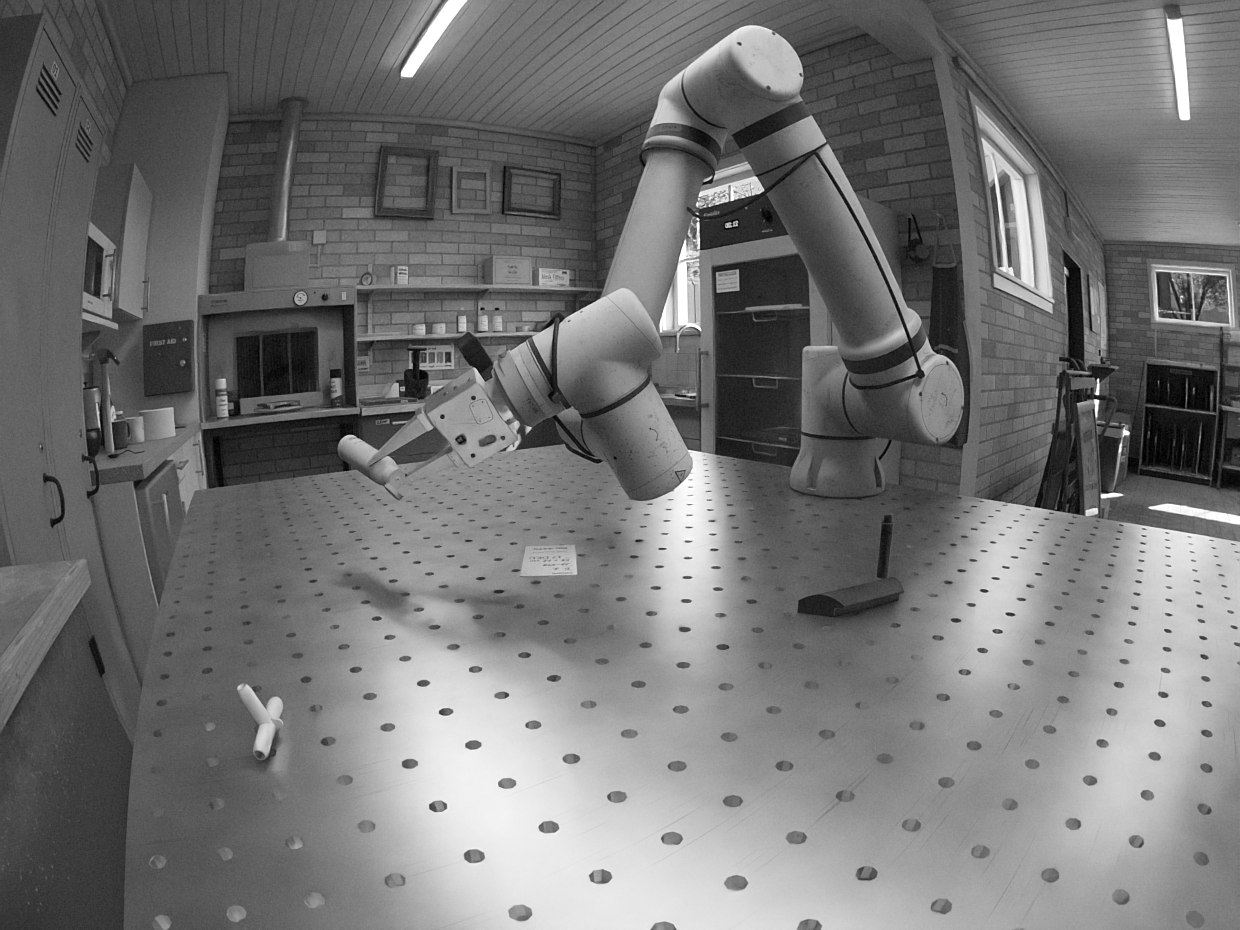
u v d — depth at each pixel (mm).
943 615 535
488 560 764
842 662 475
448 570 722
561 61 2629
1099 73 1739
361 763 327
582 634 551
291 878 205
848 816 277
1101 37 1428
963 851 222
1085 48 1580
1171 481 4125
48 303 675
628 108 3338
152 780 240
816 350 1072
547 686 453
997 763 291
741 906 218
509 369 683
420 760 341
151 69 1587
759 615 582
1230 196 2332
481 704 420
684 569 727
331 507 1029
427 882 228
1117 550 629
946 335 2070
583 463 1480
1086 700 326
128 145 1700
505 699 430
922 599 582
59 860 223
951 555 710
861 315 854
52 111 499
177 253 2017
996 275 2215
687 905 222
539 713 412
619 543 837
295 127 2562
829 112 2363
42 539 621
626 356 688
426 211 3328
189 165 1954
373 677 446
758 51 678
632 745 372
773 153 761
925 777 298
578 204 3973
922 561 699
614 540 852
